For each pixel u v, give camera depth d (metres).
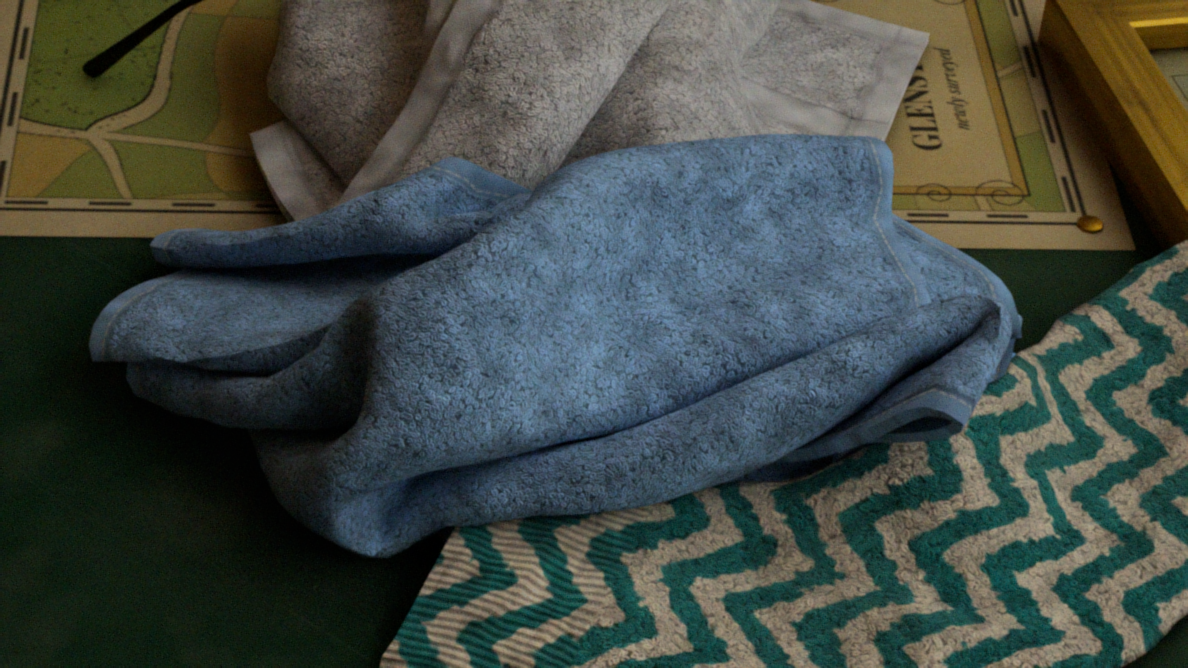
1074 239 0.863
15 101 0.884
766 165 0.778
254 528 0.748
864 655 0.713
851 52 0.925
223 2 0.932
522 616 0.714
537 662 0.706
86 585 0.729
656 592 0.723
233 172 0.863
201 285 0.794
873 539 0.740
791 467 0.767
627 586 0.723
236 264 0.804
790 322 0.751
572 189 0.734
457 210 0.792
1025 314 0.835
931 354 0.737
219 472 0.763
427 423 0.707
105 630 0.717
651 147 0.765
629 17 0.825
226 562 0.738
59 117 0.879
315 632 0.721
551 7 0.823
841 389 0.726
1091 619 0.729
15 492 0.753
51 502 0.751
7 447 0.766
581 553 0.728
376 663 0.714
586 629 0.712
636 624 0.715
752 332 0.748
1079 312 0.812
